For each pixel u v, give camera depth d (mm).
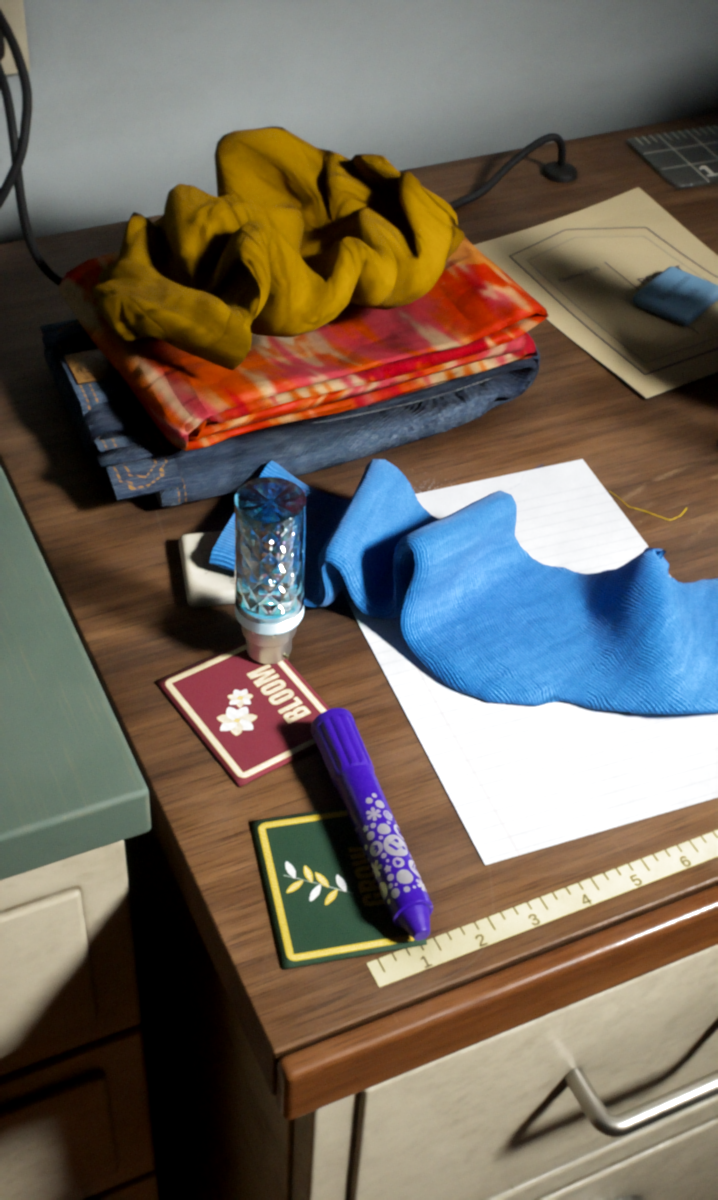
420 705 704
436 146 1101
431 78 1061
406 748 686
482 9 1042
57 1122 752
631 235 1019
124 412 803
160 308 773
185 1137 1001
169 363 793
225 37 973
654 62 1137
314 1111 643
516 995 603
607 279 982
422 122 1082
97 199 1010
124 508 795
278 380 786
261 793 663
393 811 659
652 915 627
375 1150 685
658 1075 779
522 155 1053
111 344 812
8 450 825
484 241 1010
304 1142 673
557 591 753
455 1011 591
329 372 796
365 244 779
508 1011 610
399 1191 730
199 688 704
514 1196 816
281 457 805
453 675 709
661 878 641
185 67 975
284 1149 704
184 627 734
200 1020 824
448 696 709
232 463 798
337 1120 657
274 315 770
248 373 791
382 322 844
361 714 699
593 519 807
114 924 669
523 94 1104
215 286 775
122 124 982
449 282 862
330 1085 584
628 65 1128
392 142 1082
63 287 852
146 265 806
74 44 933
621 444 857
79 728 631
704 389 900
